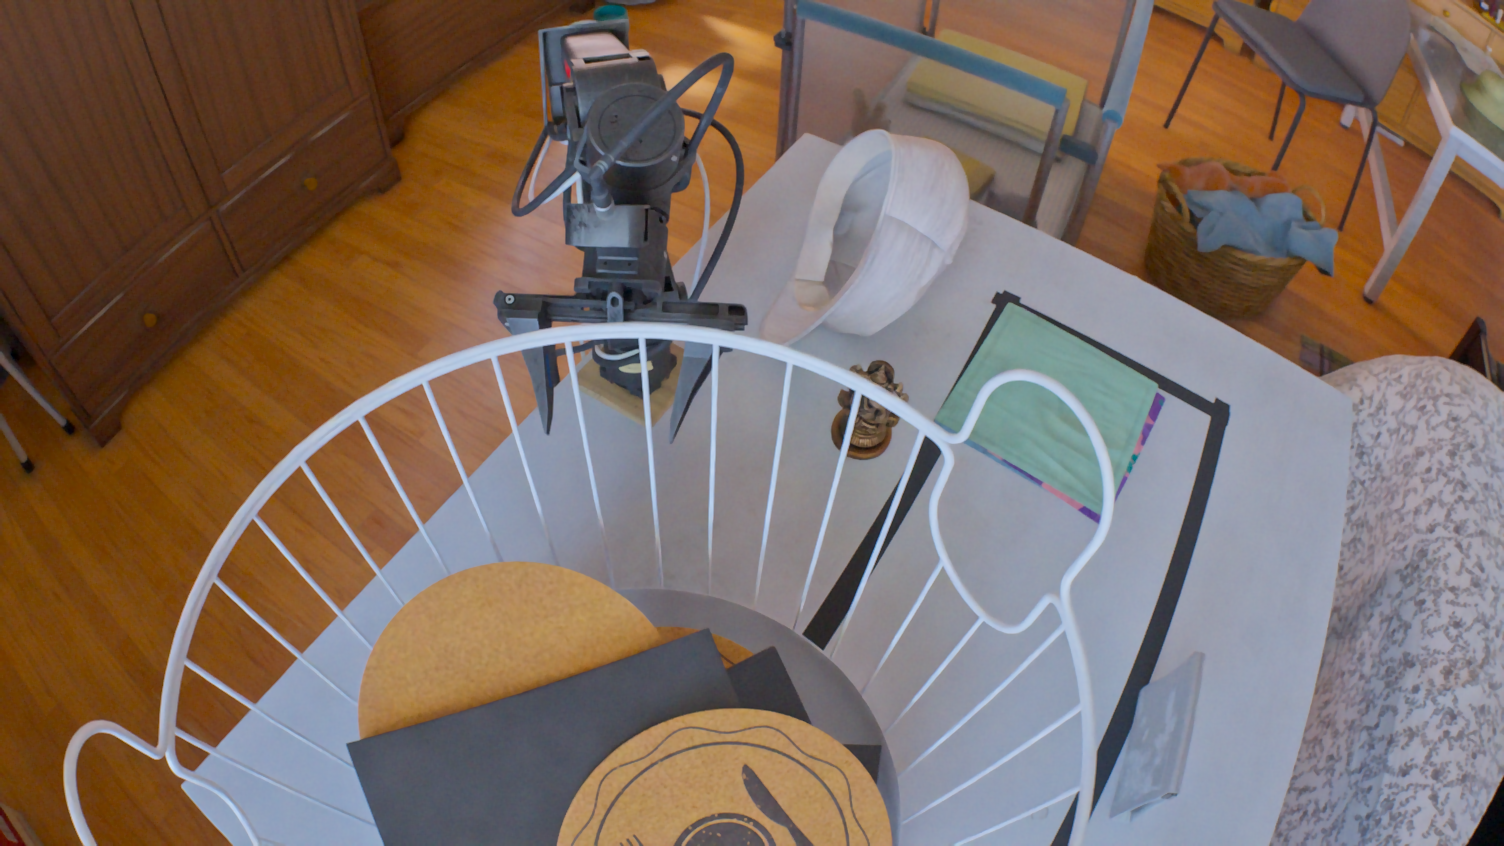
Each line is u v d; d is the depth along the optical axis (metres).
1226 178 1.805
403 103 2.400
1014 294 0.890
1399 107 2.408
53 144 1.369
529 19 2.701
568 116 0.623
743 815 0.444
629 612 0.508
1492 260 2.049
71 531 1.610
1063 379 0.808
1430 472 0.714
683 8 2.933
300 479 1.702
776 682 0.532
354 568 1.567
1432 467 0.715
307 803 0.570
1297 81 1.732
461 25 2.449
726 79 0.510
